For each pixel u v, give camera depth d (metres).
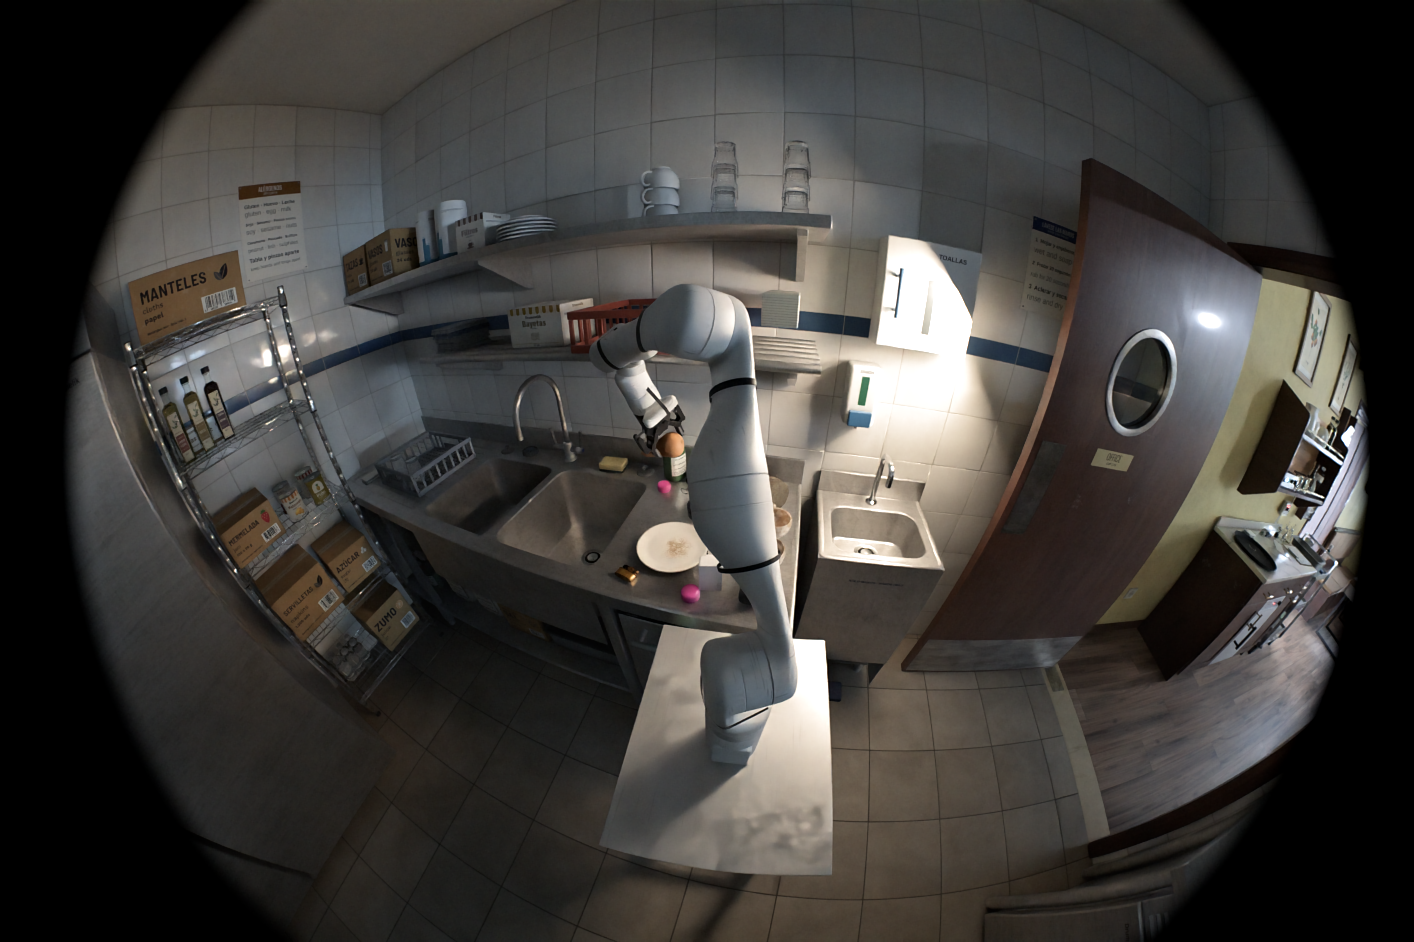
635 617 0.893
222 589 0.369
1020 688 1.139
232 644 0.310
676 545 0.953
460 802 0.753
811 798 0.393
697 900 0.592
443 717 1.049
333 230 0.838
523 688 1.270
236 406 0.594
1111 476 0.710
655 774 0.434
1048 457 0.758
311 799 0.351
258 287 0.585
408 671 1.191
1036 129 0.501
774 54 0.605
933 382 0.976
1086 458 0.719
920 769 0.943
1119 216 0.405
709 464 0.354
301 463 0.925
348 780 0.523
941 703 1.184
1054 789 0.663
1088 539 0.826
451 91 0.738
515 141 0.849
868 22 0.483
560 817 0.809
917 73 0.537
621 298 1.083
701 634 0.695
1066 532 0.842
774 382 1.110
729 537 0.342
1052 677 1.128
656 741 0.487
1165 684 0.772
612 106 0.760
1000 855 0.530
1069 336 0.601
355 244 0.975
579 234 0.722
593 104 0.761
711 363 0.442
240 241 0.438
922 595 0.937
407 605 1.261
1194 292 0.371
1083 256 0.498
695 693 0.574
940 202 0.720
